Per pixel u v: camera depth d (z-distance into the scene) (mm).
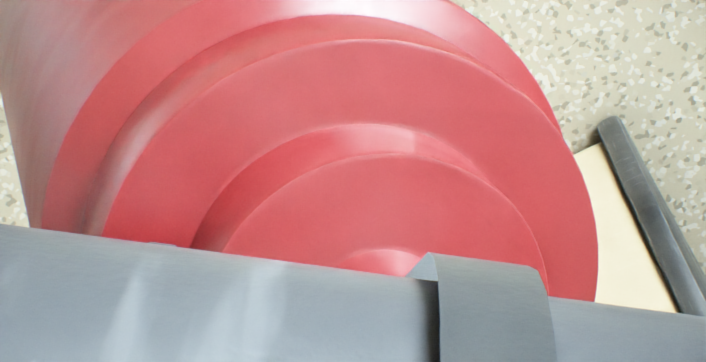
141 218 158
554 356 65
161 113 160
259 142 159
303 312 68
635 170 665
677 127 705
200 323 66
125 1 187
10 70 229
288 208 151
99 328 65
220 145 158
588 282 170
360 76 159
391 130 160
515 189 166
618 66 688
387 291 71
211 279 69
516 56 180
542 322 67
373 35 159
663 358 69
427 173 153
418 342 67
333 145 155
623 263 647
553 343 66
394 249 155
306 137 159
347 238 153
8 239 71
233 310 67
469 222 156
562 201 167
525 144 165
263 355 65
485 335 66
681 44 686
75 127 171
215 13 170
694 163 714
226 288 69
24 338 64
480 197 155
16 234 72
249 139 159
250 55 159
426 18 175
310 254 153
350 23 165
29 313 65
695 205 724
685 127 705
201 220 160
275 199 151
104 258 70
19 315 65
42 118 187
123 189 157
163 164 157
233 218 153
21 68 216
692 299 626
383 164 152
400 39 160
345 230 153
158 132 157
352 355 66
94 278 68
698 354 69
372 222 154
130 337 65
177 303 67
